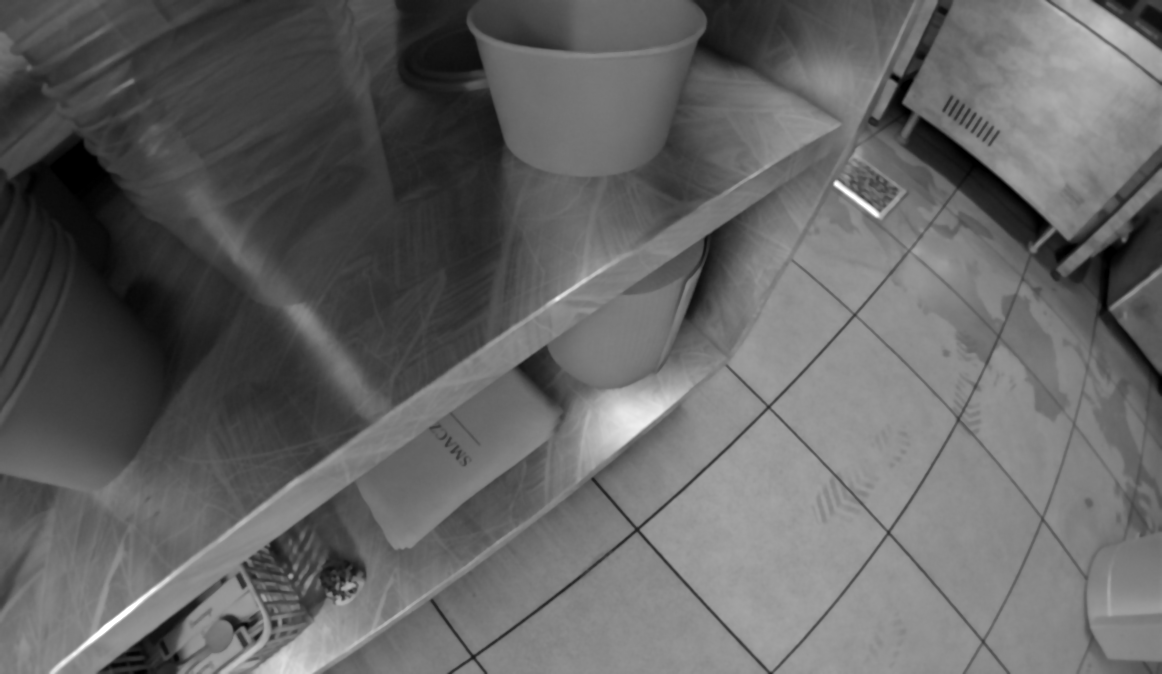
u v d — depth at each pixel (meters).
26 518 0.127
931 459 0.680
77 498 0.136
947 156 1.128
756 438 0.708
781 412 0.729
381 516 0.457
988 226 0.980
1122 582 0.438
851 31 0.212
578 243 0.201
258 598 0.330
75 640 0.105
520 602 0.592
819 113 0.263
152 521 0.137
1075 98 0.592
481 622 0.577
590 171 0.219
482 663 0.549
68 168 0.231
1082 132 0.621
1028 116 0.725
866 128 1.154
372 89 0.275
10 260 0.079
